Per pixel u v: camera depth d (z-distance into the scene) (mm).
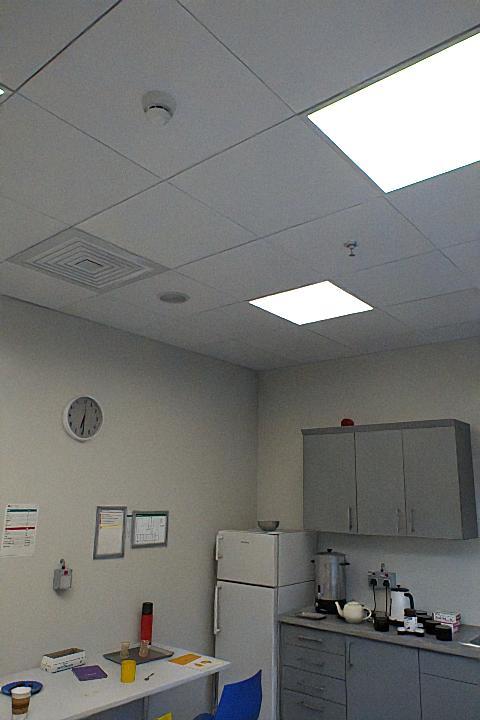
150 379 4124
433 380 4091
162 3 1306
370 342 4154
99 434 3699
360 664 3422
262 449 4977
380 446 3901
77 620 3375
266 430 4991
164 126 1750
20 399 3293
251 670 3870
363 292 3142
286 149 1857
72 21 1361
